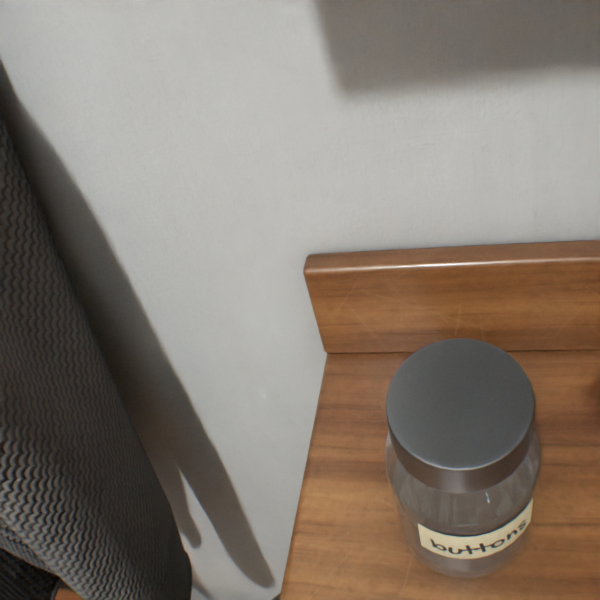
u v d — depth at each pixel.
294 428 0.433
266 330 0.368
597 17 0.212
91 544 0.325
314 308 0.324
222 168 0.294
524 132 0.250
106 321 0.394
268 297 0.348
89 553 0.325
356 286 0.307
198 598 0.735
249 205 0.306
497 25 0.223
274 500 0.514
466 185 0.273
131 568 0.365
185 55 0.257
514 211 0.277
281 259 0.327
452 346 0.233
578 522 0.249
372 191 0.286
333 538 0.273
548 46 0.224
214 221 0.318
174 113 0.278
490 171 0.266
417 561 0.256
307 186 0.292
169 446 0.488
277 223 0.311
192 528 0.590
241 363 0.395
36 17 0.257
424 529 0.226
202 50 0.254
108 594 0.351
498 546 0.226
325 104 0.261
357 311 0.319
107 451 0.342
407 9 0.226
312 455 0.306
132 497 0.367
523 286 0.285
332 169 0.282
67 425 0.307
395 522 0.271
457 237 0.294
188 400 0.436
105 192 0.319
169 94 0.272
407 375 0.229
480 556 0.228
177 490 0.539
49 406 0.295
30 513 0.284
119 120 0.286
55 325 0.319
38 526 0.291
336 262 0.305
